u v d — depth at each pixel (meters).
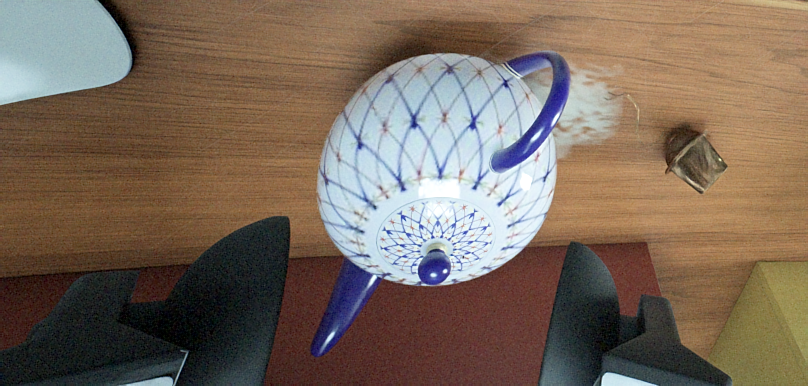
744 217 0.573
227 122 0.381
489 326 0.435
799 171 0.562
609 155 0.485
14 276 0.395
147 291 0.403
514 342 0.428
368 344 0.402
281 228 0.093
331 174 0.295
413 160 0.290
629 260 0.525
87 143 0.364
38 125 0.352
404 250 0.298
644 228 0.541
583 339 0.099
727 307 0.643
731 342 0.639
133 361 0.062
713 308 0.636
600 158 0.484
